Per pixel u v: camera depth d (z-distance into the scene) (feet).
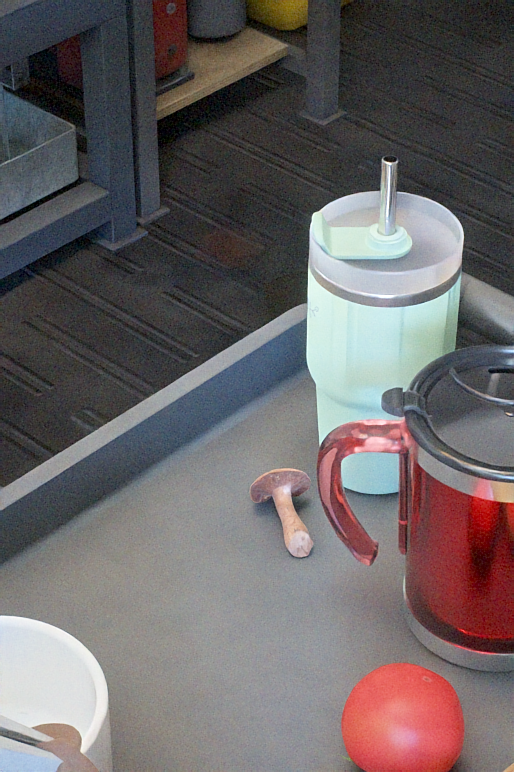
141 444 3.708
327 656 3.362
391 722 2.975
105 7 8.383
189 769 3.150
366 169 9.760
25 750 2.466
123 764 3.159
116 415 8.100
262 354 3.893
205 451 3.827
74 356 8.444
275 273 8.981
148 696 3.284
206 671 3.332
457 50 10.839
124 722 3.235
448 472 3.064
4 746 2.444
